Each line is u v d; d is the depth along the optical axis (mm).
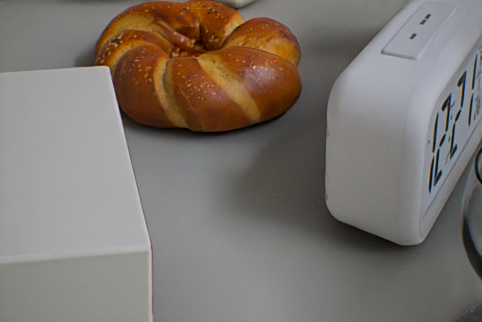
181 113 476
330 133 398
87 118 328
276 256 410
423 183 393
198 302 383
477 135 481
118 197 291
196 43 527
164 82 481
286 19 609
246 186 452
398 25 434
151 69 482
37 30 580
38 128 321
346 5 632
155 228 422
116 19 531
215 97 473
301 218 433
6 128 320
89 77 352
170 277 395
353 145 393
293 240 419
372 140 388
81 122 326
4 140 314
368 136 388
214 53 489
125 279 276
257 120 488
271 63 487
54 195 290
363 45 583
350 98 388
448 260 412
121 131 323
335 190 407
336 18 614
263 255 410
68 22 591
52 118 327
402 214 397
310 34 592
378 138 386
